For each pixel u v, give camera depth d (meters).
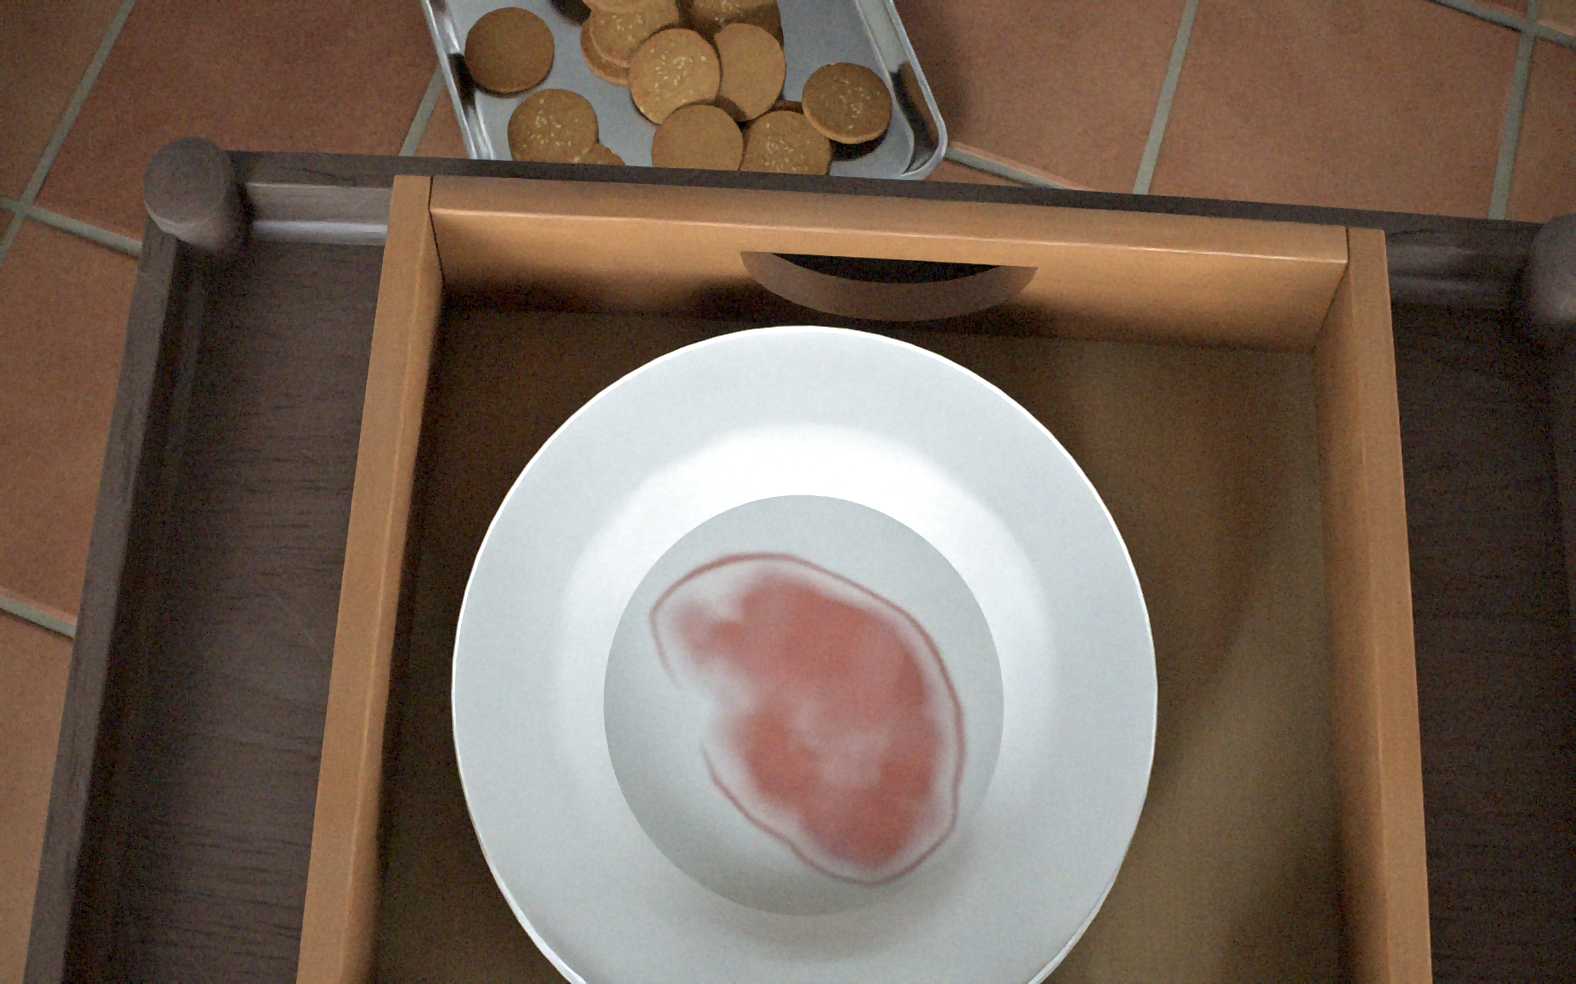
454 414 0.698
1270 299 0.682
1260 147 1.613
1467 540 0.693
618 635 0.654
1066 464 0.659
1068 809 0.621
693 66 1.610
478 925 0.636
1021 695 0.643
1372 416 0.642
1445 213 1.594
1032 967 0.602
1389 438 0.639
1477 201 1.599
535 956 0.633
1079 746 0.628
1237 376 0.705
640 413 0.665
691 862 0.628
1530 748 0.667
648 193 0.668
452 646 0.668
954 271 0.727
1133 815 0.618
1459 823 0.658
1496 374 0.715
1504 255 0.709
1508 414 0.710
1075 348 0.708
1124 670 0.635
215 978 0.637
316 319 0.719
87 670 0.649
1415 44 1.650
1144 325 0.699
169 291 0.699
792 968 0.604
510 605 0.642
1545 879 0.651
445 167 0.715
